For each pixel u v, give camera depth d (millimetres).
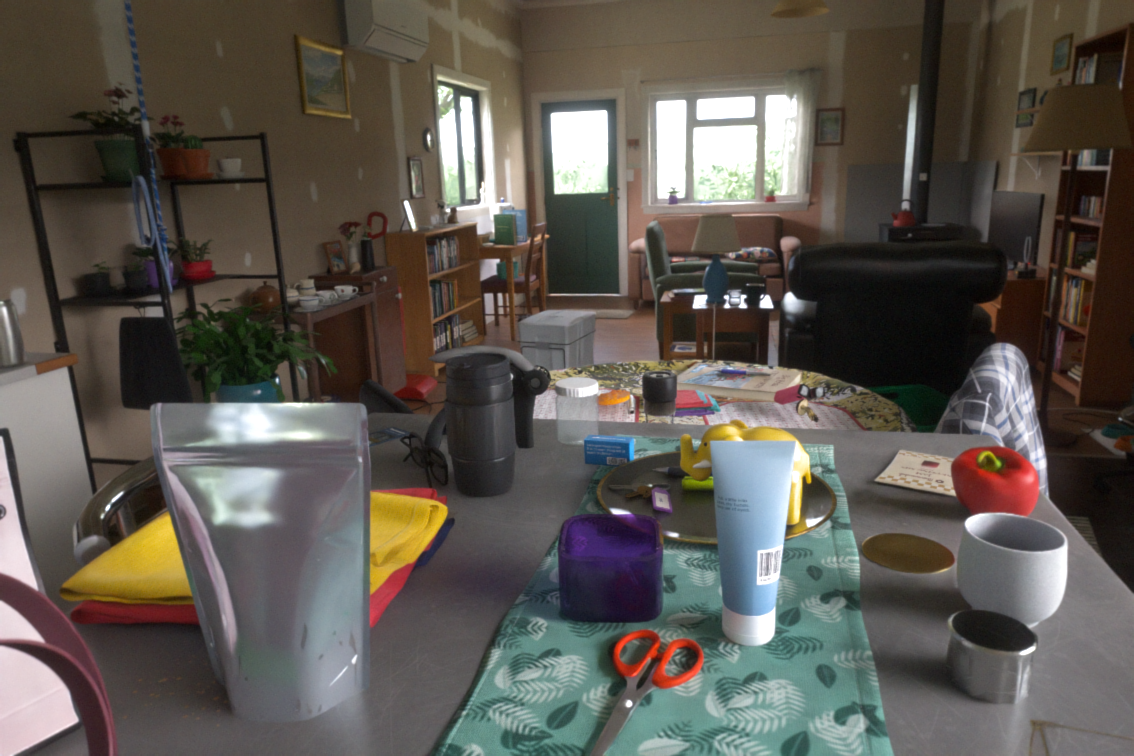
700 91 7650
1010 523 685
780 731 539
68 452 2153
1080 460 3412
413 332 5095
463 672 615
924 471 963
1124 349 3985
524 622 679
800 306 3861
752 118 7657
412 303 5045
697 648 625
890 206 7468
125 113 2658
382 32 4462
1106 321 3970
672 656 625
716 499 622
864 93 7300
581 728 548
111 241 2861
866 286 3510
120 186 2431
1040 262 5379
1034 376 4728
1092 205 4224
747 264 5809
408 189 5334
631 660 622
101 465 2841
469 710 570
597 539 827
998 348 1536
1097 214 4167
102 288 2650
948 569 745
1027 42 5743
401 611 705
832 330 3632
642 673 599
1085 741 521
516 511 904
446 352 1089
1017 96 5931
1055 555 619
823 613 678
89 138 2755
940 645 629
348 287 3811
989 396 1381
